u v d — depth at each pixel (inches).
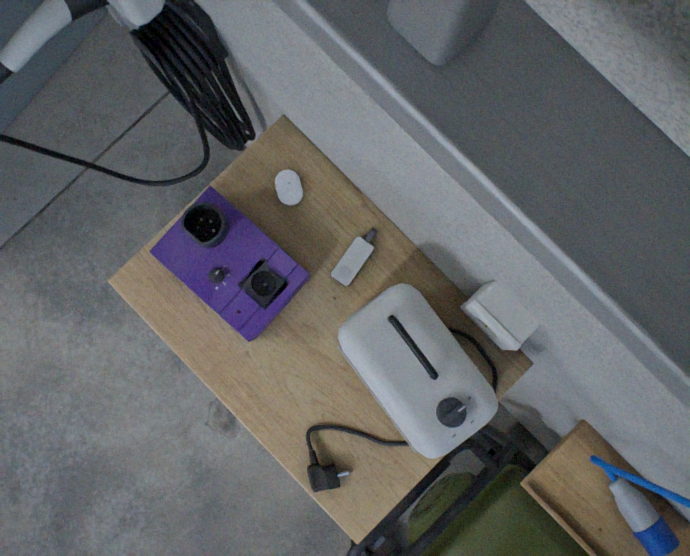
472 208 28.87
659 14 11.75
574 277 9.73
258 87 45.95
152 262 44.85
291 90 38.76
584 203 9.71
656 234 9.67
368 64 9.93
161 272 44.78
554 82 9.95
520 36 10.03
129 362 77.73
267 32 33.14
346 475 43.34
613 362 29.95
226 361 44.14
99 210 79.63
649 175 9.79
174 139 80.52
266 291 42.83
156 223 79.45
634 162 9.81
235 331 44.35
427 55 9.62
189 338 44.31
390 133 29.89
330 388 43.93
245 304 42.10
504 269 32.32
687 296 9.56
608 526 44.47
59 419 77.06
